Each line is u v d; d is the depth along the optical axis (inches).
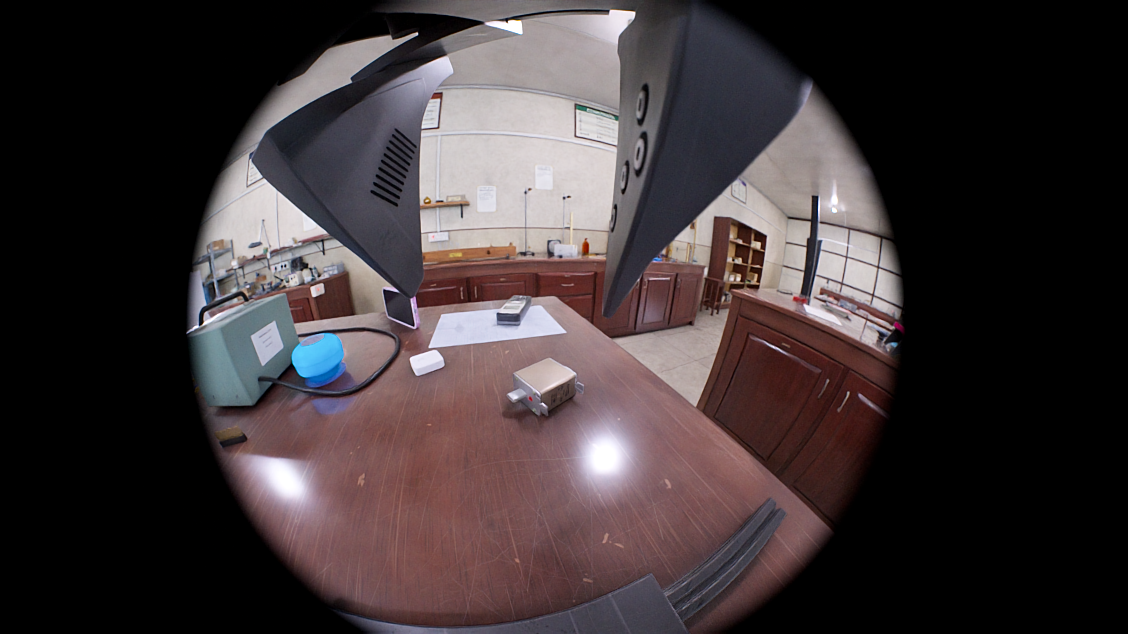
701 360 75.65
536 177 89.24
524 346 13.51
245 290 40.01
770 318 28.30
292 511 2.28
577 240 105.86
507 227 94.08
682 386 61.69
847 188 44.66
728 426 36.43
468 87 62.69
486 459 6.10
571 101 77.89
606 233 108.95
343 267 74.48
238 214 36.35
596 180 97.21
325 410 6.59
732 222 128.30
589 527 4.08
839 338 14.97
